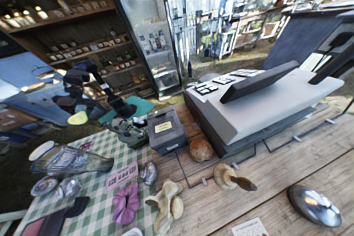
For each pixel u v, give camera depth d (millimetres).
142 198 299
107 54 1497
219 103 247
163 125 336
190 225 243
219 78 441
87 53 1214
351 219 206
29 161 1408
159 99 1872
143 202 291
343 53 181
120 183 339
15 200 1052
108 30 1312
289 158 302
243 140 267
